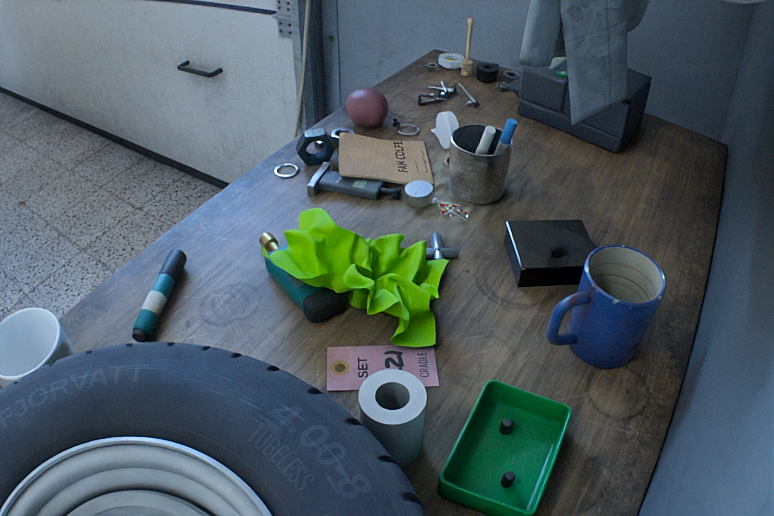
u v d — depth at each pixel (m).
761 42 0.685
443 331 0.562
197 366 0.400
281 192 0.732
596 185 0.751
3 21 2.657
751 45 0.834
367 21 1.499
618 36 0.392
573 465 0.447
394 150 0.797
